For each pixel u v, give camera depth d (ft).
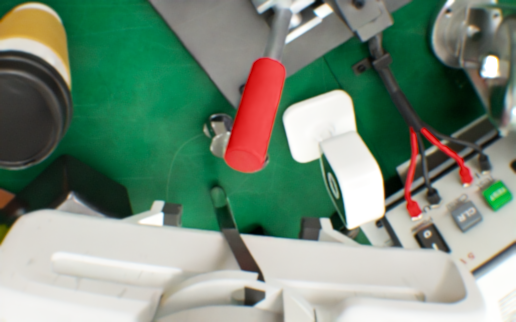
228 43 1.143
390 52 1.305
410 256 0.724
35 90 0.767
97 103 1.200
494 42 1.166
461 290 0.607
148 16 1.100
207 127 1.265
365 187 1.121
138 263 0.635
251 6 1.101
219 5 1.082
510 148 1.252
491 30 1.291
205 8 1.079
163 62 1.178
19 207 1.170
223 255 0.681
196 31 1.107
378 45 1.228
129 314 0.534
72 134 1.233
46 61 0.780
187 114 1.280
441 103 1.455
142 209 1.434
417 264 0.702
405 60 1.331
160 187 1.401
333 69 1.298
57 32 0.927
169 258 0.657
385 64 1.279
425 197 1.312
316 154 1.422
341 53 1.274
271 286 0.546
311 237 0.865
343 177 1.118
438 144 1.236
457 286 0.623
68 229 0.692
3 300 0.531
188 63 1.195
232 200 1.492
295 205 1.565
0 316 0.543
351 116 1.369
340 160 1.149
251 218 1.555
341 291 0.638
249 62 1.186
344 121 1.374
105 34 1.099
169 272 0.637
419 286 0.645
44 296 0.535
